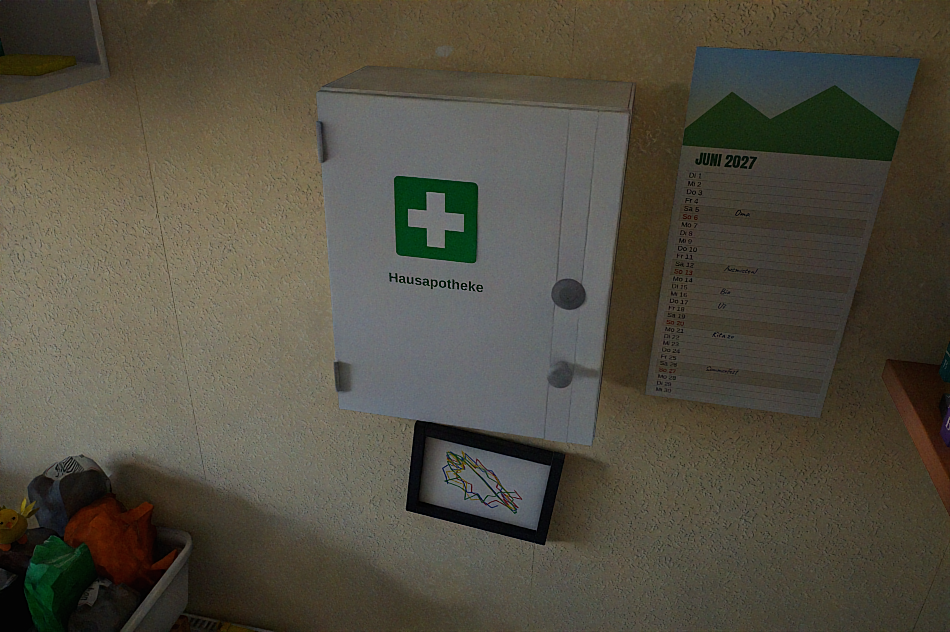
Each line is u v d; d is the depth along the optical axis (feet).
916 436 2.454
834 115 2.513
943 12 2.348
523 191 2.378
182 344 3.582
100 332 3.657
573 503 3.513
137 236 3.361
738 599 3.561
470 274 2.547
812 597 3.464
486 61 2.705
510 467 3.451
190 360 3.616
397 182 2.453
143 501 4.133
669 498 3.386
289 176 3.072
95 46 2.945
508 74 2.697
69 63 2.883
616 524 3.515
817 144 2.564
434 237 2.513
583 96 2.382
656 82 2.616
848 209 2.638
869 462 3.095
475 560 3.806
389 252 2.574
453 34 2.687
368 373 2.819
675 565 3.549
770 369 2.971
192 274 3.390
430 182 2.429
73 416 3.953
